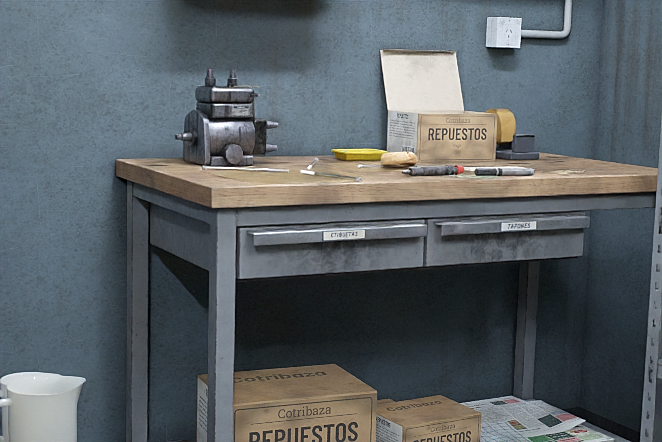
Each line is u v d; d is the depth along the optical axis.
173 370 2.830
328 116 2.930
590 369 3.387
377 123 2.998
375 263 2.382
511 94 3.178
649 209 3.146
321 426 2.544
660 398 2.795
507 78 3.164
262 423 2.490
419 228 2.379
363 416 2.580
